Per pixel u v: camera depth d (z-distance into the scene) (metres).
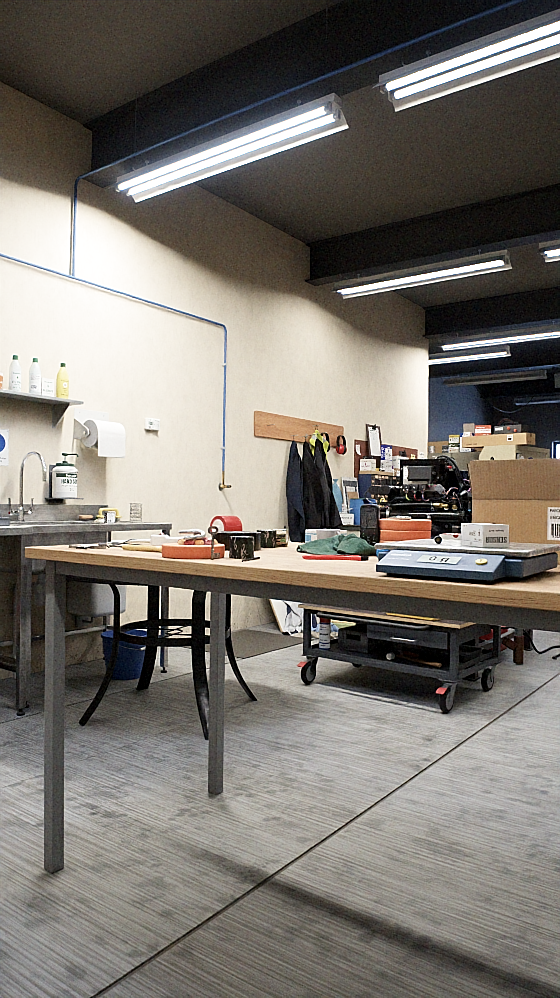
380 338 7.537
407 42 2.952
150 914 1.720
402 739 3.061
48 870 1.908
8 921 1.672
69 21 3.387
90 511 4.436
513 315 7.810
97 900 1.775
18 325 4.018
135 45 3.574
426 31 3.051
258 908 1.756
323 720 3.318
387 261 5.957
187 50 3.613
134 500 4.751
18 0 3.235
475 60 2.963
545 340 9.918
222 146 3.696
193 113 3.889
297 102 3.470
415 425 8.254
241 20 3.375
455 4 2.971
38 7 3.284
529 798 2.445
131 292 4.705
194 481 5.225
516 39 2.767
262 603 5.910
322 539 1.931
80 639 4.399
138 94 4.022
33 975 1.479
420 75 3.021
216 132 3.786
